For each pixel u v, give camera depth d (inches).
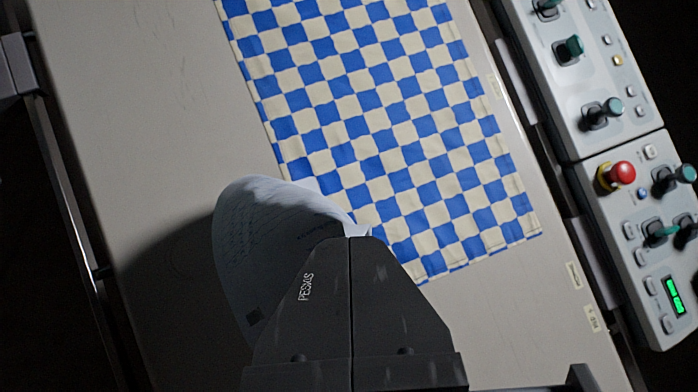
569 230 22.19
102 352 46.26
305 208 9.69
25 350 45.31
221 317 18.58
